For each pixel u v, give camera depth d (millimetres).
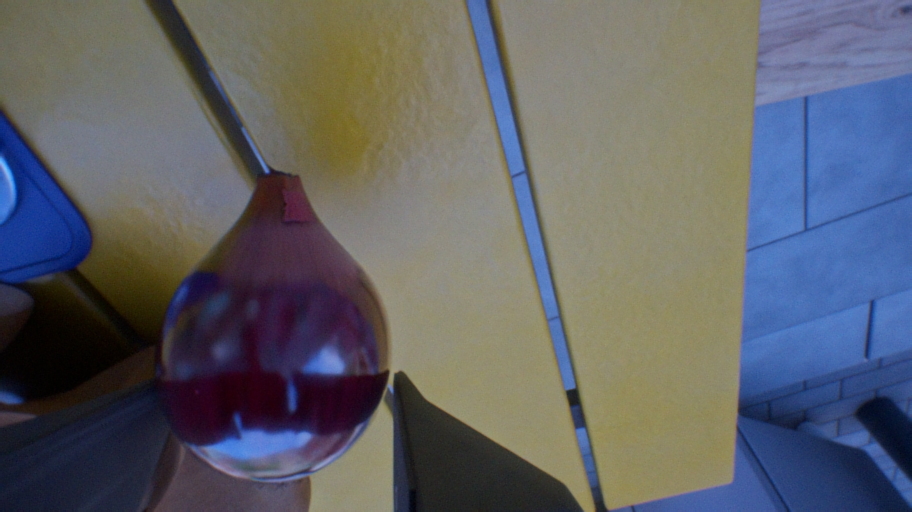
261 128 166
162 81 156
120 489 110
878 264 1198
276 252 118
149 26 147
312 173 177
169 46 151
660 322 231
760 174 1033
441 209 189
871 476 1364
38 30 145
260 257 116
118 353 219
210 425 107
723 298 225
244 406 105
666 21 156
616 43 159
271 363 106
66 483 94
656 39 159
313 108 164
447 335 226
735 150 183
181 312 112
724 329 236
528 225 1065
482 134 173
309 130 168
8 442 85
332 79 159
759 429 1315
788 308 1261
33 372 222
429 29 153
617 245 204
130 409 114
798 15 416
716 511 1230
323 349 111
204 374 106
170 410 112
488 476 73
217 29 149
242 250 118
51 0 141
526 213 1048
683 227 201
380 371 124
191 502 189
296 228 125
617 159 182
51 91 155
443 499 66
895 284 1239
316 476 281
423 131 171
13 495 82
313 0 146
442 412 101
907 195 1089
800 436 1373
